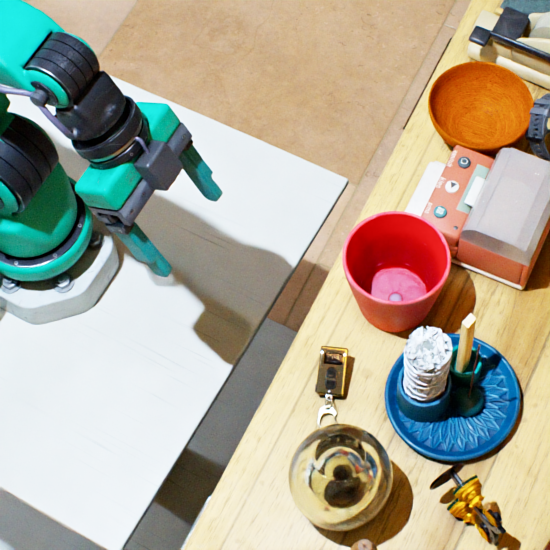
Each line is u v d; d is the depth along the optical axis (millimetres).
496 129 1439
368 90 2464
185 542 1337
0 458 1420
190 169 1236
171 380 1455
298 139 2418
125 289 1514
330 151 2401
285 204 1557
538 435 1272
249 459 1277
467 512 1218
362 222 1288
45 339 1488
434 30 2527
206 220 1552
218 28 2557
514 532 1225
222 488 1264
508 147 1385
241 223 1548
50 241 1406
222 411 2151
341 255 1382
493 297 1348
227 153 1597
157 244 1540
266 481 1265
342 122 2431
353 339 1334
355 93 2462
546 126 1367
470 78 1444
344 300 1356
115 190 1139
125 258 1534
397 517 1240
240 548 1234
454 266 1368
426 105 1469
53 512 1386
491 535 1197
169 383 1453
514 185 1330
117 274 1524
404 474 1261
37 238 1391
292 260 1520
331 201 1556
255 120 2444
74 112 1099
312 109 2449
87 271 1476
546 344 1318
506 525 1229
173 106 1636
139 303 1504
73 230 1440
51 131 1629
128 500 1389
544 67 1444
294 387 1312
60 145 1617
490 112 1449
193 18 2574
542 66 1445
